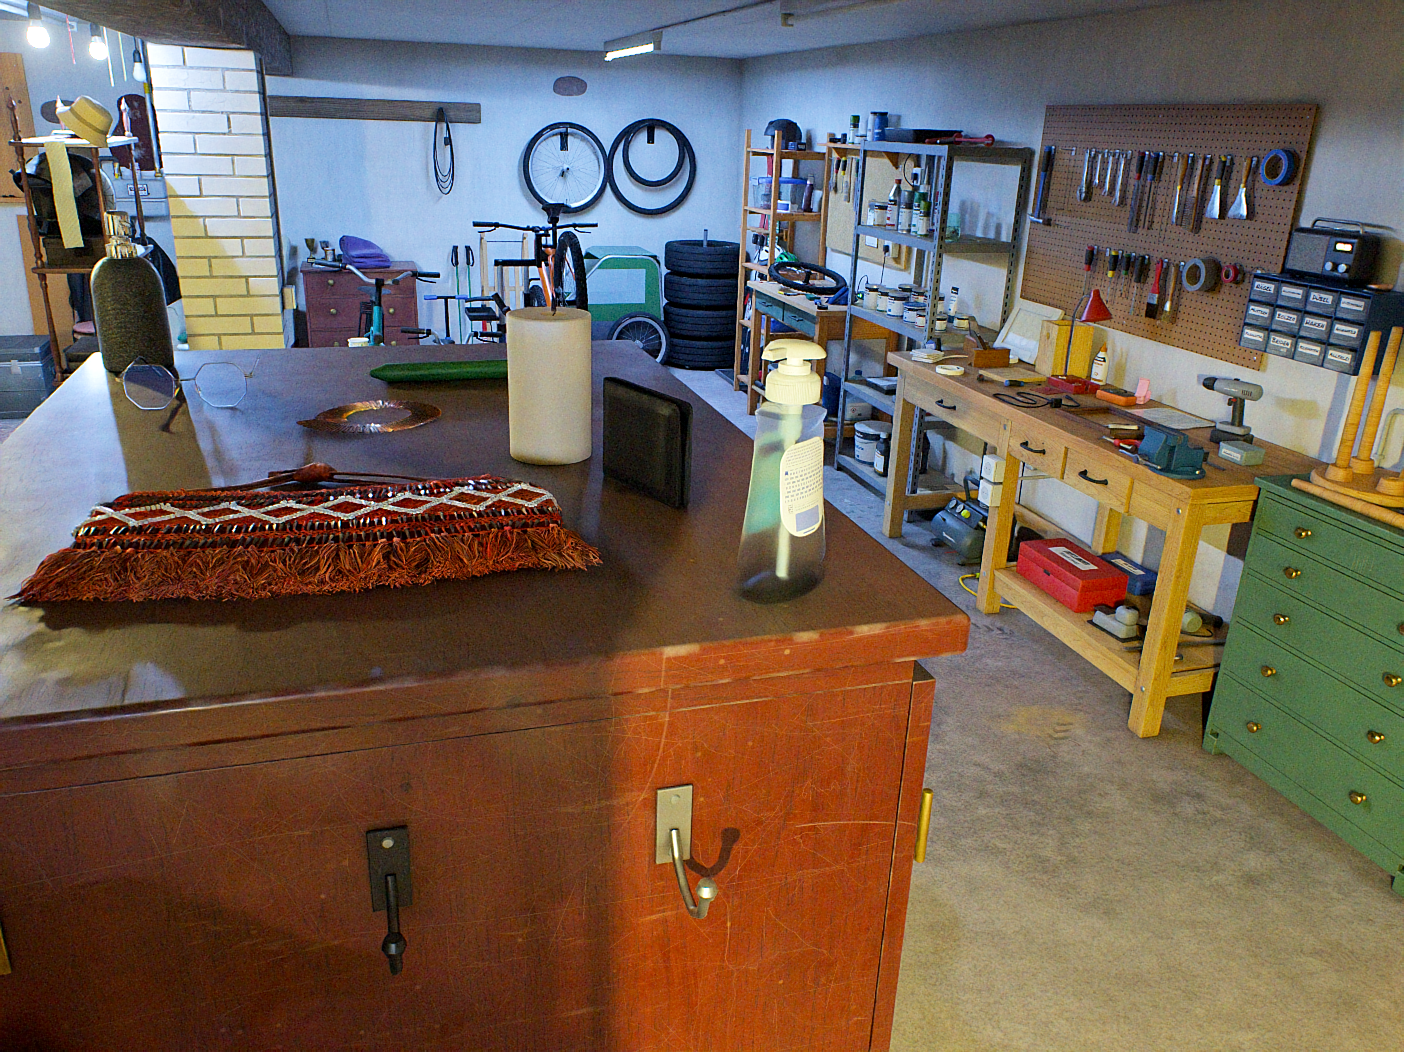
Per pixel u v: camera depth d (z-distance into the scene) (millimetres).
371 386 1237
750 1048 804
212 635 646
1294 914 2752
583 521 848
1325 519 2969
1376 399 3076
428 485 862
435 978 698
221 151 4080
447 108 7833
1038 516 4933
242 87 4027
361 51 7576
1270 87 3608
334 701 598
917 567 4838
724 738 698
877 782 749
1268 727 3214
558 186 8283
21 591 681
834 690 711
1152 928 2686
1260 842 3029
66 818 589
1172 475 3262
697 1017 778
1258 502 3189
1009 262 5038
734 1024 791
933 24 5033
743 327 8290
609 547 799
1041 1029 2372
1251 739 3281
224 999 658
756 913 759
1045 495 4990
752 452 1040
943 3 4171
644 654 646
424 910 677
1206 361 3974
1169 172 4049
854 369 6839
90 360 1313
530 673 627
